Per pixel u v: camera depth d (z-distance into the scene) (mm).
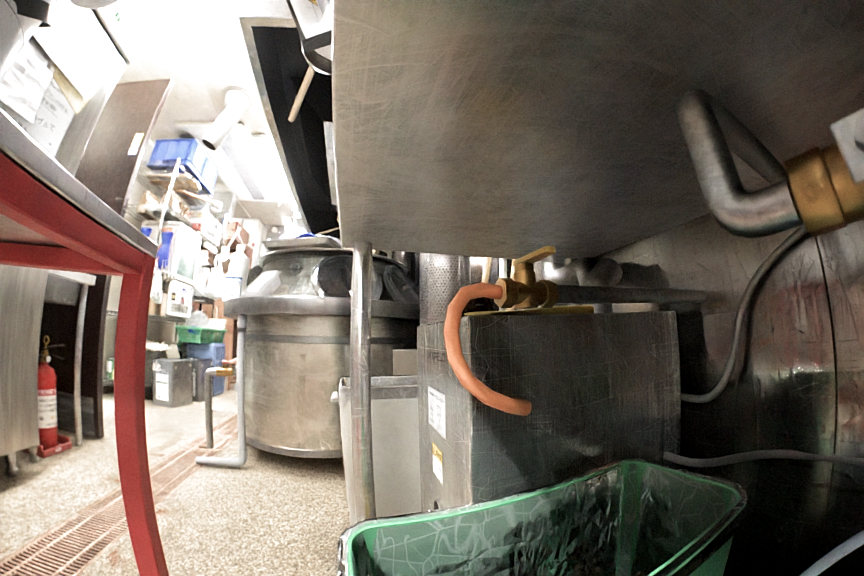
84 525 353
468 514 245
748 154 149
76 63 506
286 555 530
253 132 2235
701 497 214
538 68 184
